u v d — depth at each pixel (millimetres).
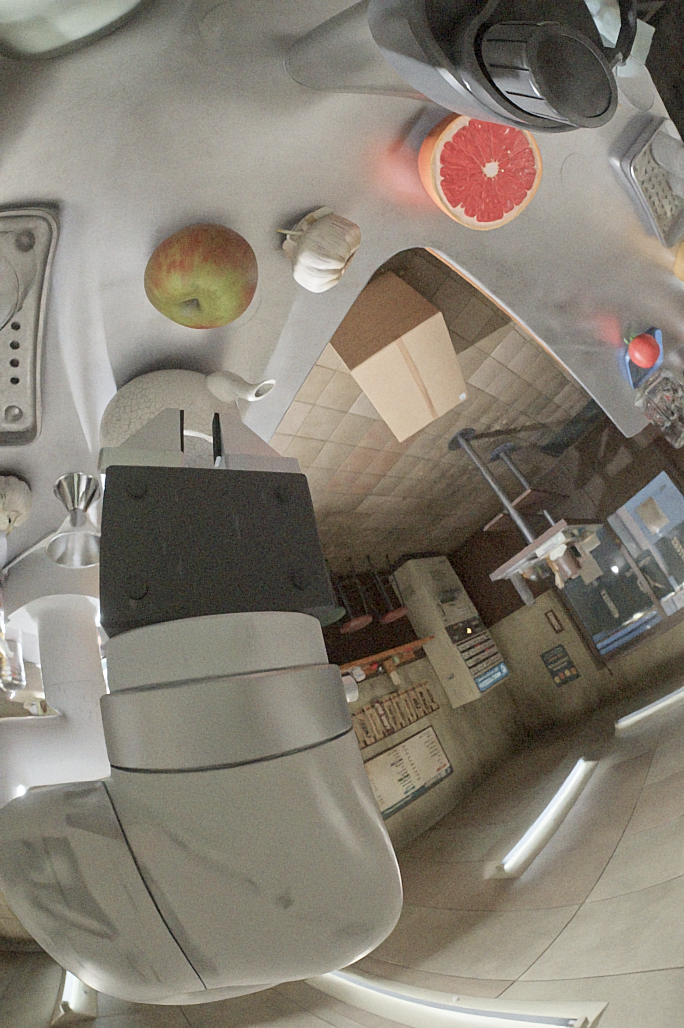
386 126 178
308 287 241
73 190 138
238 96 129
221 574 103
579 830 1247
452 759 2908
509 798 2204
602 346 506
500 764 3112
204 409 273
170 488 108
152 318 249
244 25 67
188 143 149
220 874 55
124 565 91
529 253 317
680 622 2503
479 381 2007
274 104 143
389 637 3484
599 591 3317
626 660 2873
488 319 1626
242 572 106
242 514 115
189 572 99
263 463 144
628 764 1590
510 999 261
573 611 3400
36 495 325
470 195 211
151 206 178
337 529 2816
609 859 846
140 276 217
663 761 1315
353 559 3422
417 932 962
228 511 113
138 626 87
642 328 500
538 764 2584
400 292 1179
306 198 216
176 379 266
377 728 2749
